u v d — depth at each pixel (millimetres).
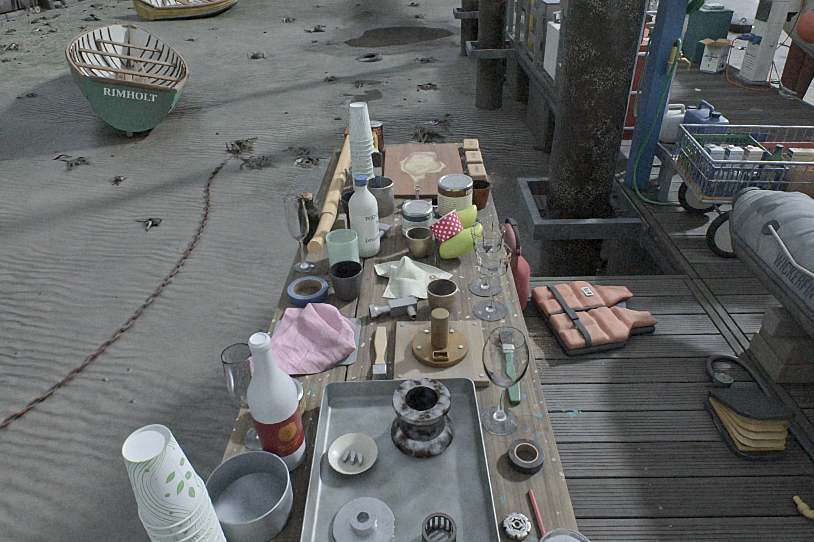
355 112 1689
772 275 2023
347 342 1198
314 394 1125
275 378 872
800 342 2101
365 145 1738
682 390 2166
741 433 1871
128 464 600
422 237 1585
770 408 1863
